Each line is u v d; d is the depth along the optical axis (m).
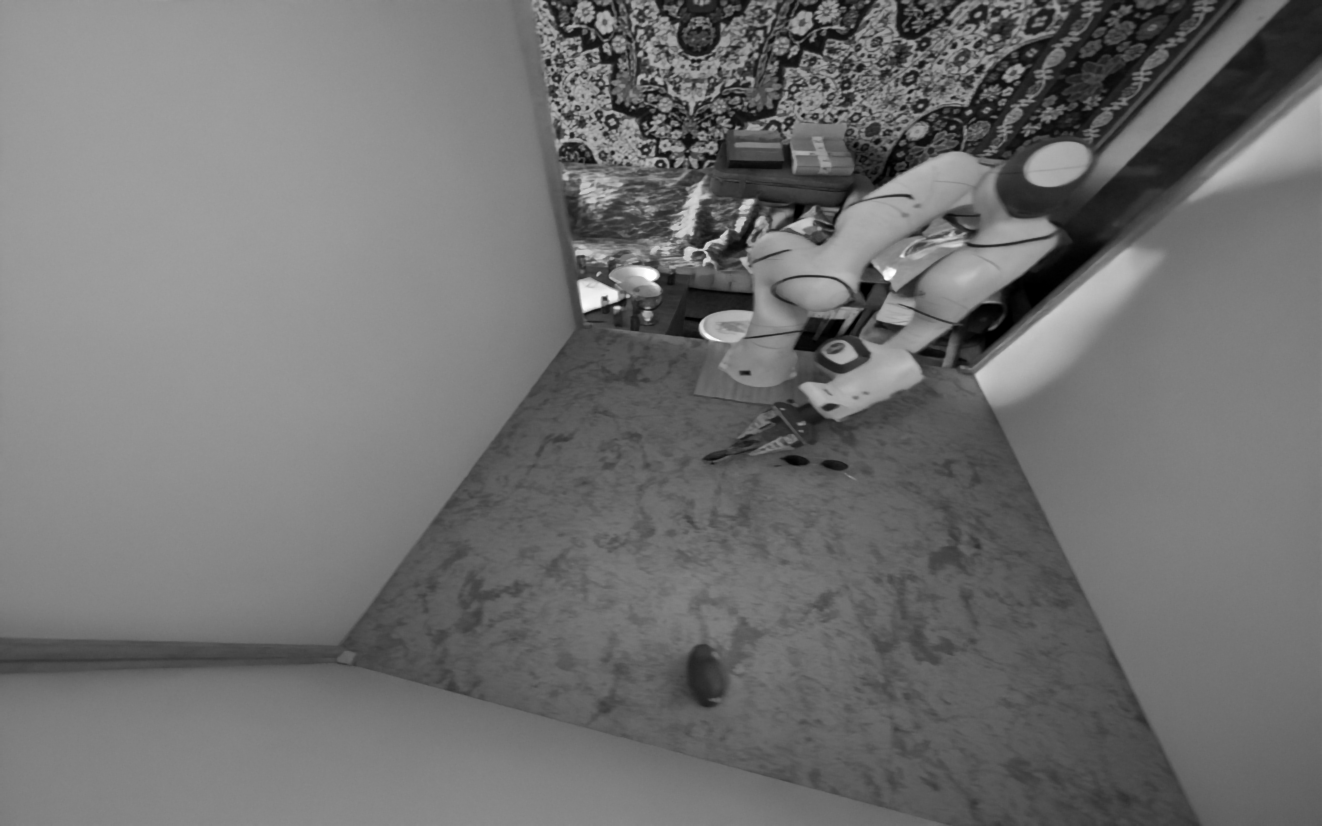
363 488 0.530
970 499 0.736
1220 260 0.549
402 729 0.326
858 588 0.618
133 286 0.281
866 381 0.665
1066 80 1.702
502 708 0.492
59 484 0.271
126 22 0.250
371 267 0.460
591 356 1.053
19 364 0.243
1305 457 0.428
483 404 0.767
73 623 0.294
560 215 0.858
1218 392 0.514
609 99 2.089
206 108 0.295
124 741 0.206
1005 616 0.589
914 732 0.492
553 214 0.848
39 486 0.263
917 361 0.685
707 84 1.952
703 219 2.010
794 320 0.789
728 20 1.745
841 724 0.498
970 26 1.631
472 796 0.236
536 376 0.968
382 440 0.541
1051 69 1.683
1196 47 1.555
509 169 0.663
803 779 0.461
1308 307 0.454
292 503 0.438
